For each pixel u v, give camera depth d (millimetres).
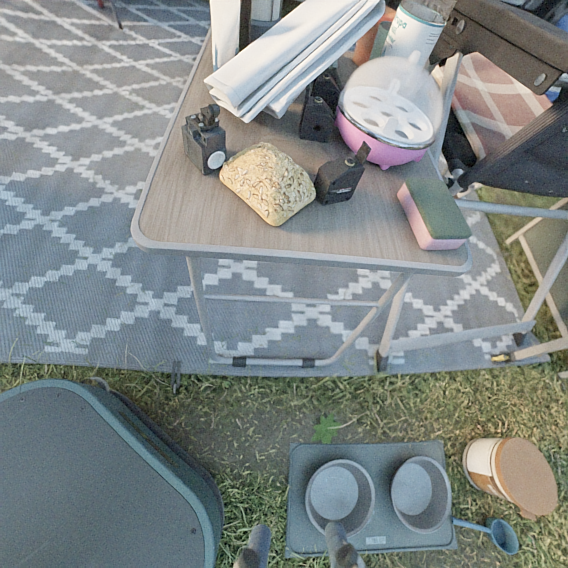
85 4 1421
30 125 944
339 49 318
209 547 340
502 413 782
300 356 753
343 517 586
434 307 907
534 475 581
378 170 389
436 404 755
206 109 261
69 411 379
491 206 609
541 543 639
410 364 799
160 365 672
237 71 339
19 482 335
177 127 356
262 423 660
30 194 813
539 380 862
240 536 539
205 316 485
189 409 643
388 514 605
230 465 602
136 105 1106
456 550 598
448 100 464
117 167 929
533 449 609
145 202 291
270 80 338
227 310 772
